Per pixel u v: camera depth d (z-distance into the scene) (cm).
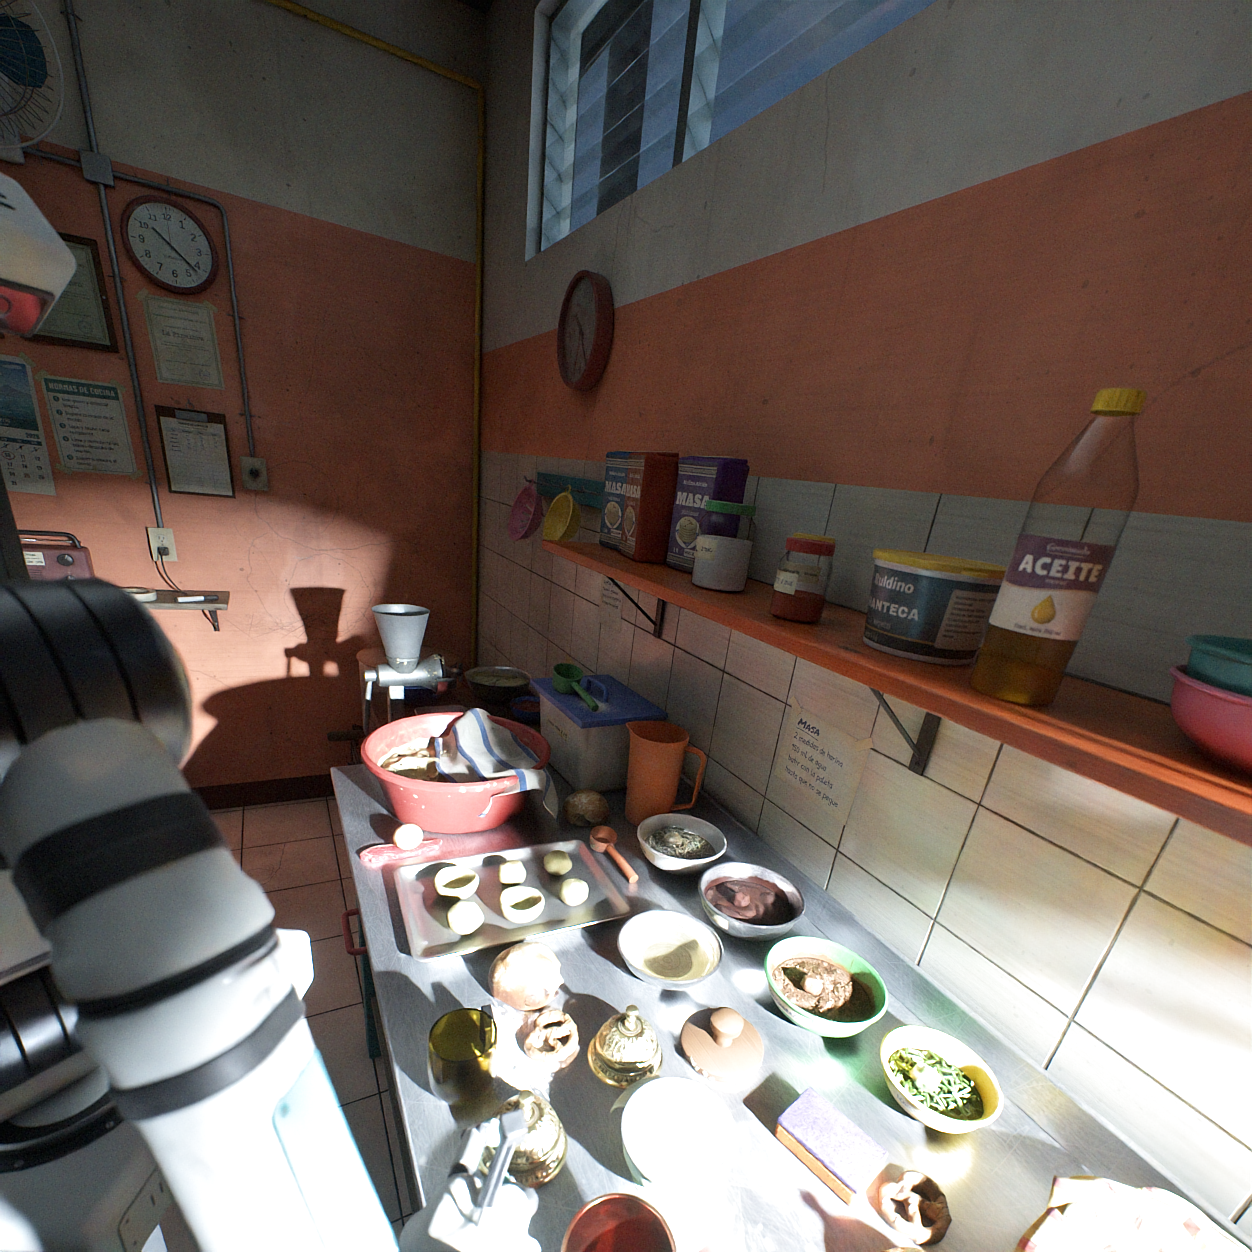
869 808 101.5
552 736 151.1
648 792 130.4
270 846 253.1
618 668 173.5
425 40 206.8
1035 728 52.1
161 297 201.5
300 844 256.8
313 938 209.5
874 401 93.3
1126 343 65.8
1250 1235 63.9
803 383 105.1
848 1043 87.4
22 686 24.0
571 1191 65.0
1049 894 78.1
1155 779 44.8
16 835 24.4
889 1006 94.9
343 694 278.5
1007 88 73.4
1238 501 59.4
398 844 112.9
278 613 253.5
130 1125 50.0
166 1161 25.3
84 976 23.6
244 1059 25.9
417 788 113.7
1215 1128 65.6
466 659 299.2
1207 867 64.1
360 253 220.7
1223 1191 65.5
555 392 192.4
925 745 90.5
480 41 213.3
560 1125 70.1
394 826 123.6
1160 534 64.9
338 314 224.5
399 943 94.5
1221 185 58.3
